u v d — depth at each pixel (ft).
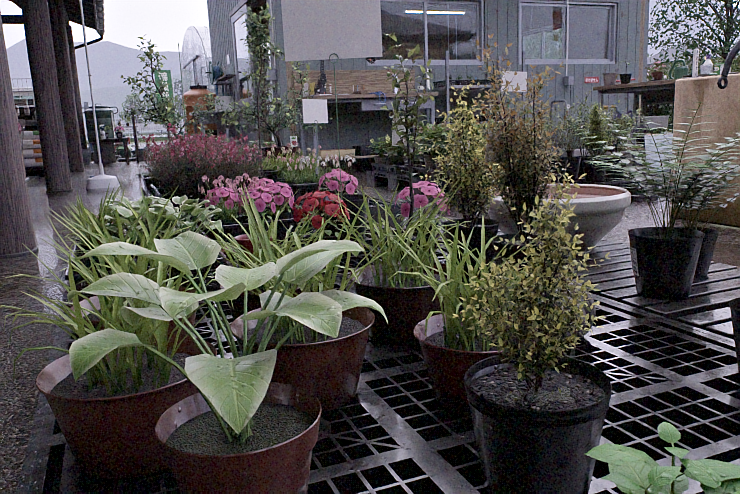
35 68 19.815
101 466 2.385
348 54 6.396
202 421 2.010
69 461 2.560
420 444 2.575
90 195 19.122
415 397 3.077
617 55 28.513
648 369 3.223
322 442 2.659
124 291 1.816
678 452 1.304
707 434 2.645
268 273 2.129
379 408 2.915
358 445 2.593
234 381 1.505
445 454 2.539
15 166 9.688
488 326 2.033
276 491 1.786
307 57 6.400
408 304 3.596
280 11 22.584
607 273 5.169
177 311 1.427
